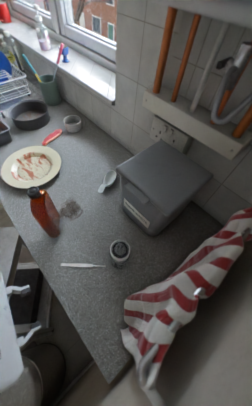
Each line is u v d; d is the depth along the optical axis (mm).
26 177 739
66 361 1112
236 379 164
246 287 284
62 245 592
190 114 459
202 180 481
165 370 285
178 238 620
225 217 627
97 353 444
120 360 439
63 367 1051
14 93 1122
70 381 1064
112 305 502
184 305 245
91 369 938
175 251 594
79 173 769
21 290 381
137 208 549
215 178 572
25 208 665
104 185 673
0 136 806
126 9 498
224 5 151
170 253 590
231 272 391
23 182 707
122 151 855
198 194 666
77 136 905
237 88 401
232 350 198
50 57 966
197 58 430
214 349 225
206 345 247
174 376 251
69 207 673
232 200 568
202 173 495
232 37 362
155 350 222
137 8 474
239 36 354
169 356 313
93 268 556
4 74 1044
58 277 538
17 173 749
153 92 516
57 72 980
